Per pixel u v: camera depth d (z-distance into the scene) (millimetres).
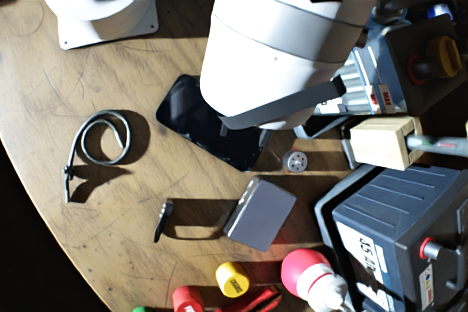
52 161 294
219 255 372
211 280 372
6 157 965
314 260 353
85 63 295
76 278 1107
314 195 408
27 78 273
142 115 323
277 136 379
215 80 144
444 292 295
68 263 1091
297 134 376
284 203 361
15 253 1002
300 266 351
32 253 1031
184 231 353
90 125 300
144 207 335
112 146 316
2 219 974
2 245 978
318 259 356
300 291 336
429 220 262
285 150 385
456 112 417
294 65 123
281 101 135
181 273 357
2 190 968
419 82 197
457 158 456
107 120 307
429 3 360
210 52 139
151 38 316
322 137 402
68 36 279
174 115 327
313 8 93
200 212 357
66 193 296
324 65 114
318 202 386
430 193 304
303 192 401
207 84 150
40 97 281
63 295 1089
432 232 259
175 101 326
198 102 334
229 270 354
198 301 332
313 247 419
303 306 429
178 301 328
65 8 217
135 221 333
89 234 315
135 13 270
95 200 315
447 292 299
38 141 286
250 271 389
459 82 223
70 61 289
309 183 403
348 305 278
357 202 377
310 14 94
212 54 138
